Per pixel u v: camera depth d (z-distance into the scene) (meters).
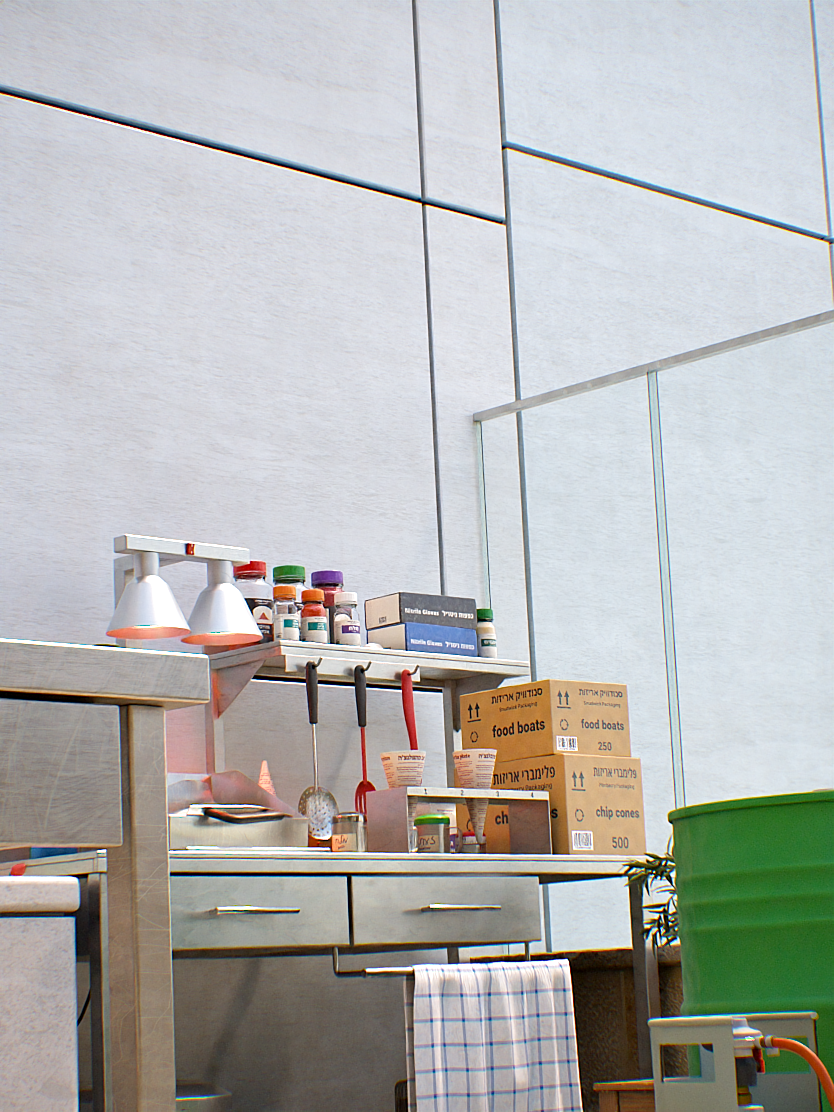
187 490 5.048
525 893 4.619
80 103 5.017
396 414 5.506
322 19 5.547
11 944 3.826
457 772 4.968
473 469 5.651
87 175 4.999
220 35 5.320
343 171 5.514
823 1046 3.496
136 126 5.138
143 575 4.550
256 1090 4.919
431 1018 4.328
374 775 5.281
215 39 5.308
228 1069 4.878
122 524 4.916
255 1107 4.910
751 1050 3.136
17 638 4.695
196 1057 4.828
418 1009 4.314
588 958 5.045
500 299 5.810
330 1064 5.064
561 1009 4.570
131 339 5.010
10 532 4.724
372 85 5.625
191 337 5.122
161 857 1.940
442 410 5.611
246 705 5.064
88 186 4.996
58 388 4.860
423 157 5.711
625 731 4.927
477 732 4.961
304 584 5.230
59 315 4.891
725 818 3.640
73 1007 3.890
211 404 5.131
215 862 4.111
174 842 4.339
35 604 4.737
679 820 3.766
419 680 4.984
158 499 4.991
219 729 4.881
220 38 5.318
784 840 3.565
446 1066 4.349
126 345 4.998
